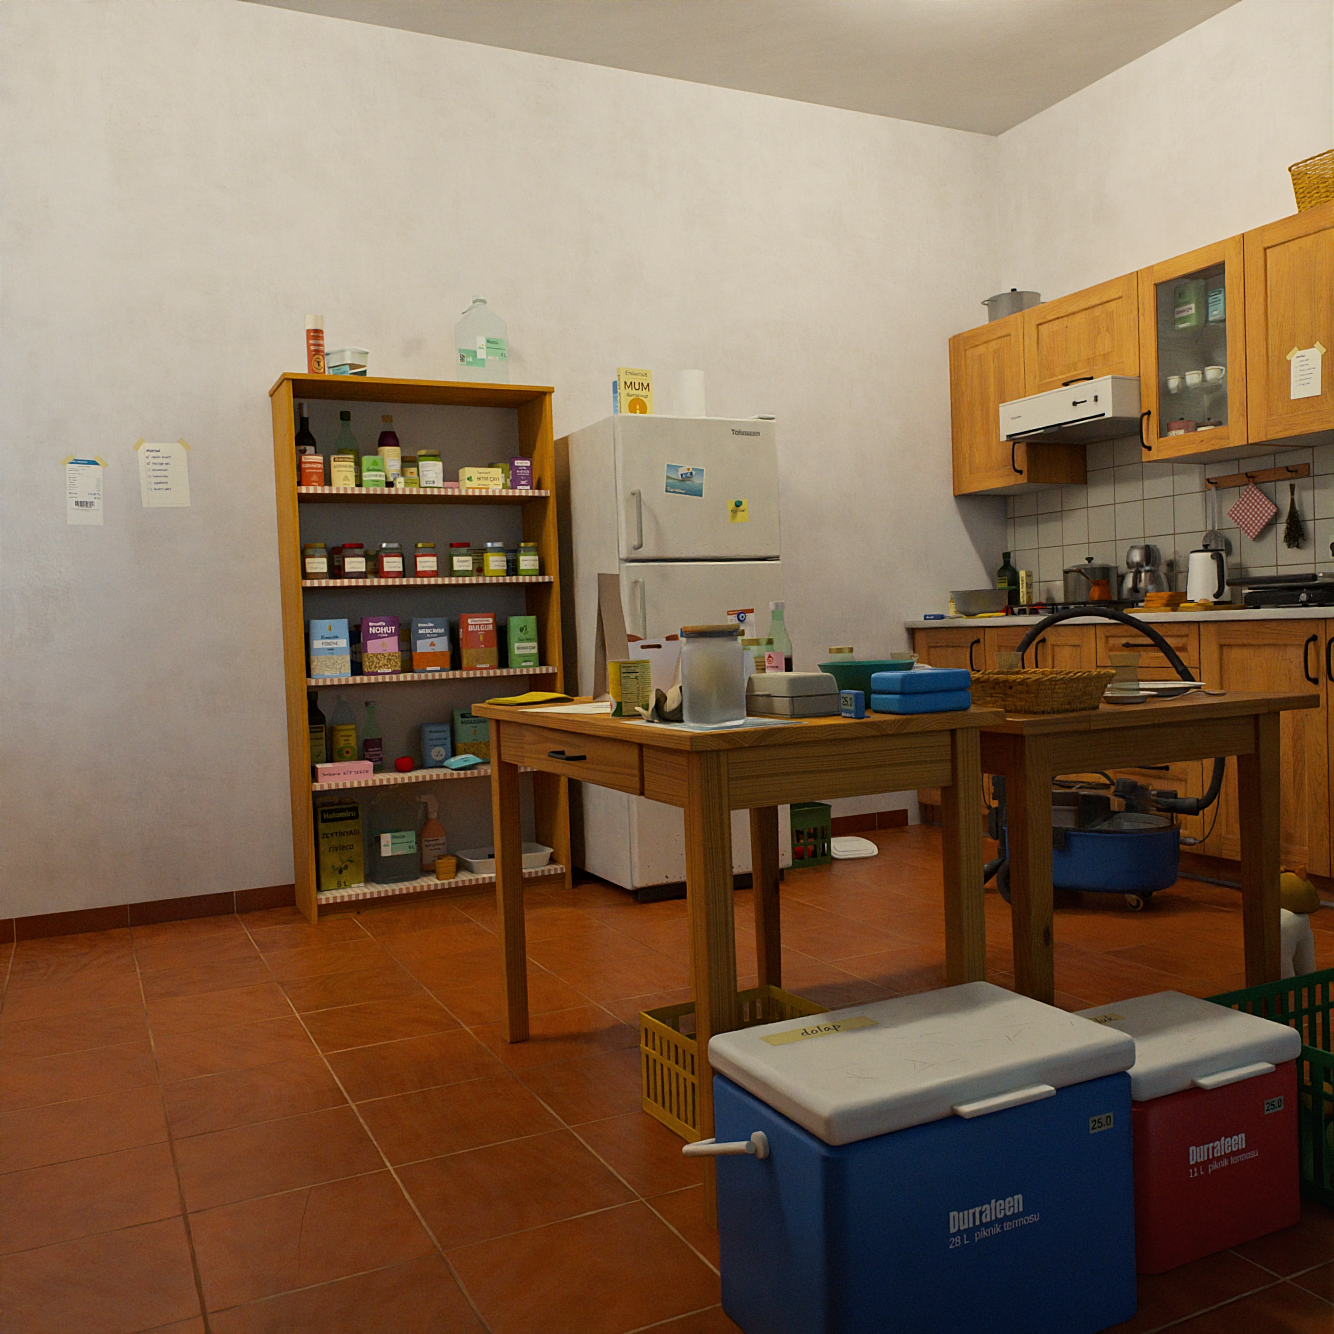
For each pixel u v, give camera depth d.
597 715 2.255
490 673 4.213
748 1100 1.553
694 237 4.902
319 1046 2.771
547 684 4.420
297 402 4.217
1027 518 5.501
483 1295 1.704
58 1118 2.405
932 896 4.019
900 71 4.864
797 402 5.123
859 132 5.240
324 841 4.070
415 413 4.397
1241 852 2.443
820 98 5.087
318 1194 2.033
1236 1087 1.750
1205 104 4.558
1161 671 4.144
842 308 5.215
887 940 3.494
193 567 4.099
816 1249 1.414
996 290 5.578
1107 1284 1.564
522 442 4.533
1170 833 3.689
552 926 3.809
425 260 4.427
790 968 3.250
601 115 4.719
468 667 4.225
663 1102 2.349
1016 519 5.565
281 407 3.997
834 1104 1.396
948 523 5.478
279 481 4.110
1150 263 4.823
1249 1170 1.764
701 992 1.860
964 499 5.515
